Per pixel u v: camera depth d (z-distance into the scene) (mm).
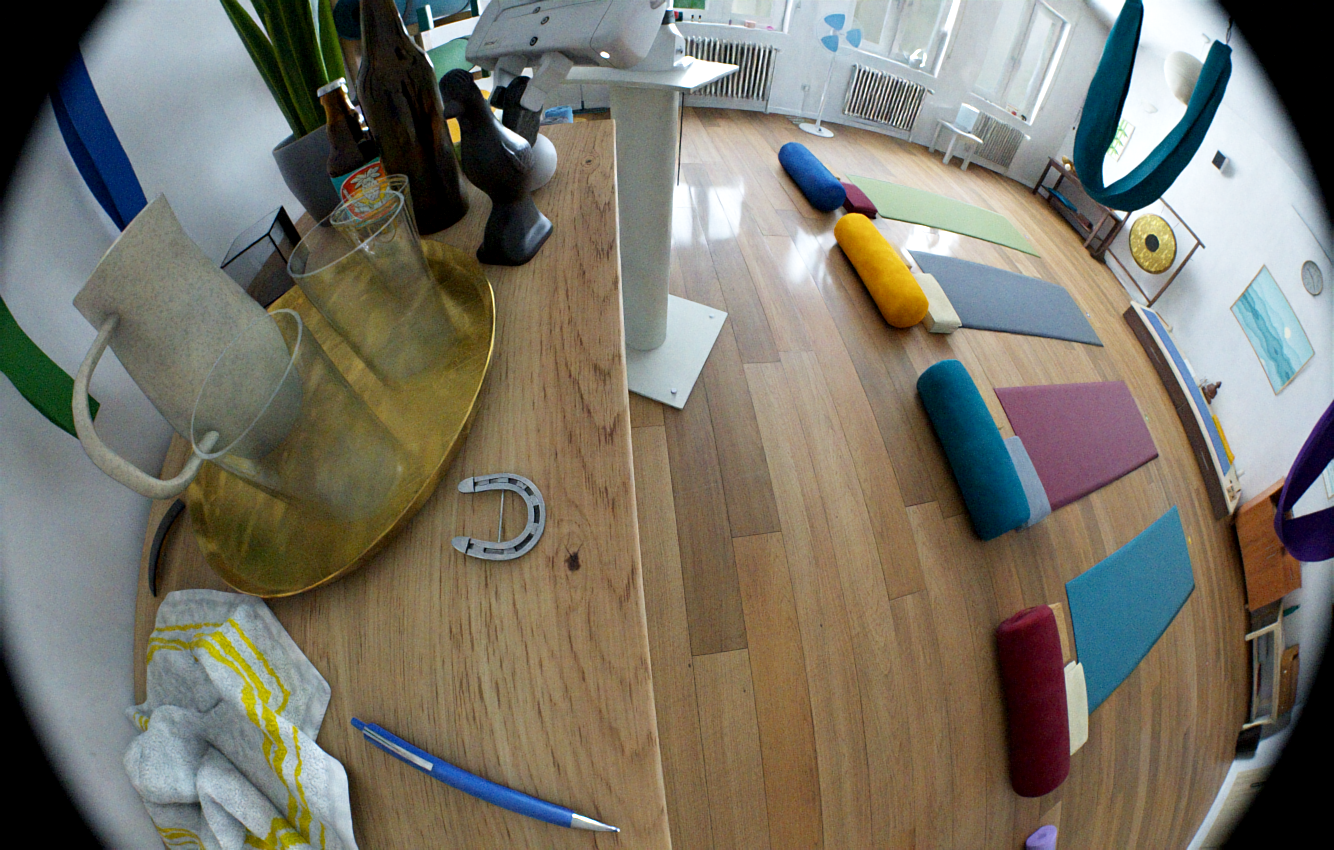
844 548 1076
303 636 151
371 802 110
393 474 201
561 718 150
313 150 260
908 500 1150
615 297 280
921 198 2293
